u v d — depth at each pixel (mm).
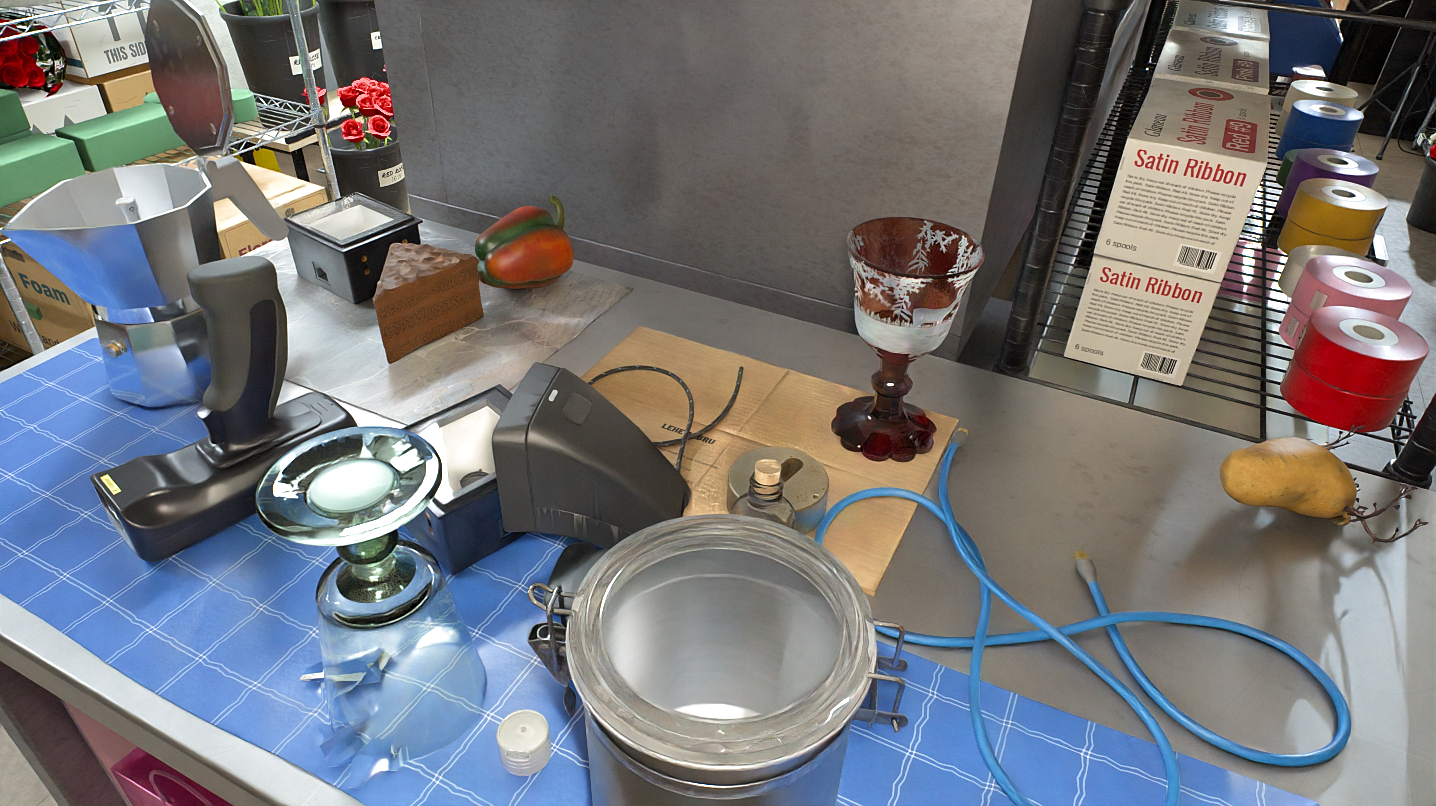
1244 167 713
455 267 793
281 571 585
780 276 900
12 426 697
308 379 758
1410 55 3938
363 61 2855
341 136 2752
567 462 487
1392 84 3958
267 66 2576
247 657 529
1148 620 565
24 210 647
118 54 2355
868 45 746
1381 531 646
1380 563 620
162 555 582
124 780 878
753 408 738
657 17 817
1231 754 497
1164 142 735
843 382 780
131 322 685
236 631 544
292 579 579
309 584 576
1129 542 630
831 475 673
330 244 831
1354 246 1013
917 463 687
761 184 857
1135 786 479
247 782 468
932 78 737
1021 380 790
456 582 582
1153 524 646
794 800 369
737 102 825
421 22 937
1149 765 489
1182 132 756
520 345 810
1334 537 640
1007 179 827
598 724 371
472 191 1026
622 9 828
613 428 513
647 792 364
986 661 544
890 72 750
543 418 485
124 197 680
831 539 618
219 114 665
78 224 699
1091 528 640
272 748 482
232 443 613
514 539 611
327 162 2435
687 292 900
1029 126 863
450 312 809
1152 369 829
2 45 2191
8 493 636
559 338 821
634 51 845
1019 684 531
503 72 923
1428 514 662
